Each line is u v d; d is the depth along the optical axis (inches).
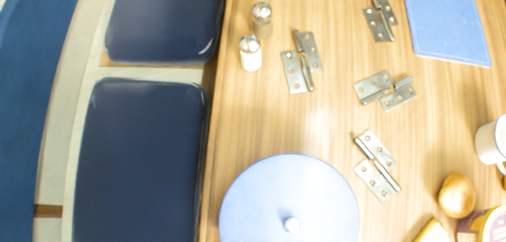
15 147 23.94
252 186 18.19
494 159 19.53
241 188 18.19
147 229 31.48
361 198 21.14
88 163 33.21
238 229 17.69
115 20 37.01
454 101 22.33
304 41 23.61
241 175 18.37
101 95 34.86
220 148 22.24
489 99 22.25
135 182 32.59
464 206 18.50
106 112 34.36
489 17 24.00
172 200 32.10
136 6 37.25
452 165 21.28
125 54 36.03
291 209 17.78
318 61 23.23
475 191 20.72
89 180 32.80
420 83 22.74
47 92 28.57
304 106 22.65
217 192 21.61
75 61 36.33
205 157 35.68
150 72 38.11
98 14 40.15
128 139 33.58
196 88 34.73
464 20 23.65
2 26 20.44
